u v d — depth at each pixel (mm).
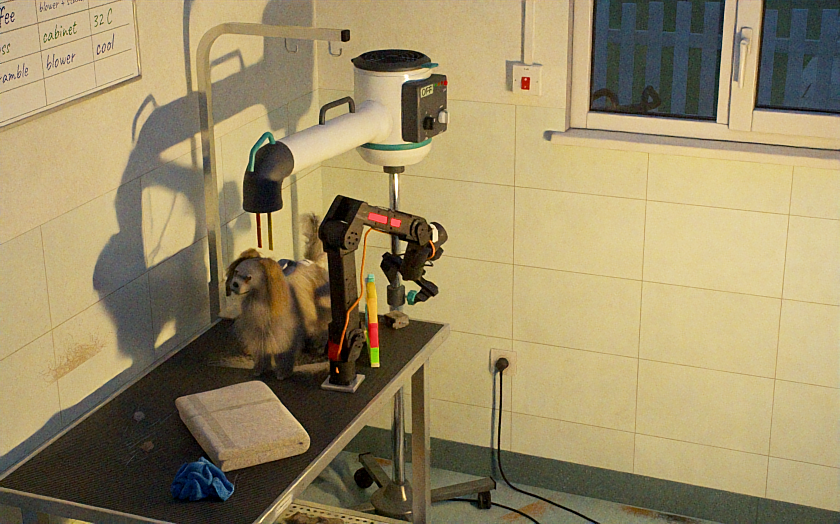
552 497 4377
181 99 3531
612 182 4008
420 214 4281
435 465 4559
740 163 3848
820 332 3921
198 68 3508
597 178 4021
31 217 3015
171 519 2735
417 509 3782
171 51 3460
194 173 3636
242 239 3929
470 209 4210
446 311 4359
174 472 2913
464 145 4147
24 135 2959
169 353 3629
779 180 3823
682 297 4043
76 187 3155
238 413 3038
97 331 3305
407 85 3619
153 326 3538
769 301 3947
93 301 3273
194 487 2787
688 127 3921
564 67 3949
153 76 3397
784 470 4100
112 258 3326
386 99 3642
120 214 3335
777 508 4143
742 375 4052
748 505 4175
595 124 4022
